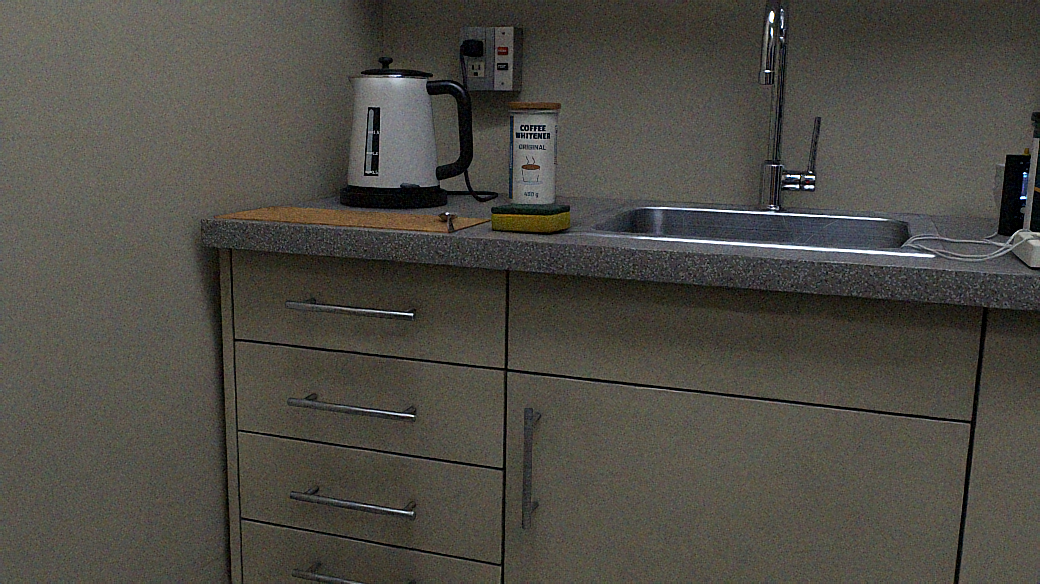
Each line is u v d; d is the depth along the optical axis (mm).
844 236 1610
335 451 1489
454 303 1381
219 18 1488
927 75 1658
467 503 1428
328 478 1501
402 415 1390
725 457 1288
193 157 1457
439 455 1430
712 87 1779
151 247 1387
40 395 1220
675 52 1790
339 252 1383
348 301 1437
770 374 1250
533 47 1877
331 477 1499
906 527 1225
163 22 1374
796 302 1224
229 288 1503
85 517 1308
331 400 1476
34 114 1177
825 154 1734
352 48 1867
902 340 1190
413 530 1466
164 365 1433
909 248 1264
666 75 1803
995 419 1170
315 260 1444
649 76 1813
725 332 1260
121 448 1362
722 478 1294
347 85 1860
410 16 1950
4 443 1174
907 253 1220
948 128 1661
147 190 1370
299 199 1736
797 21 1712
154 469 1431
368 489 1480
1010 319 1146
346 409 1418
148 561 1434
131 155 1335
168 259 1423
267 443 1528
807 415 1243
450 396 1408
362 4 1889
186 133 1438
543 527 1393
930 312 1174
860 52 1687
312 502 1467
